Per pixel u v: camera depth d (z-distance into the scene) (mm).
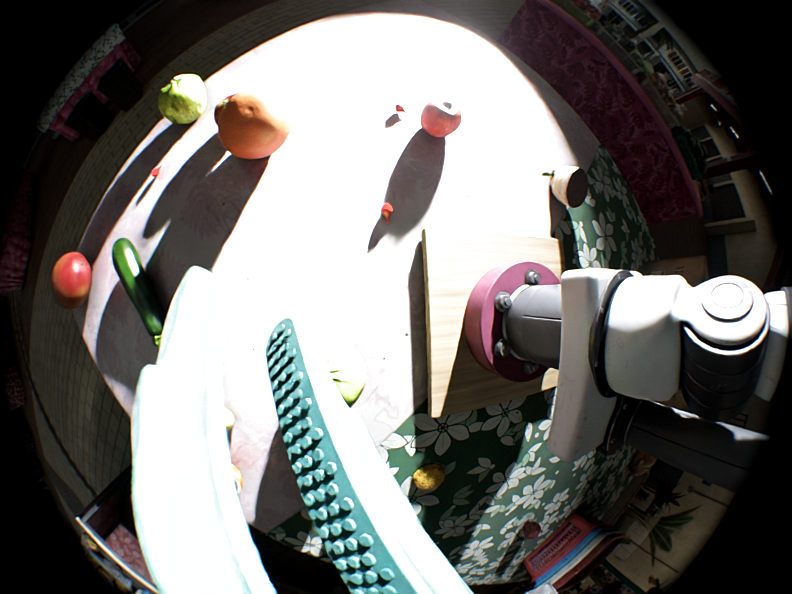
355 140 306
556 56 824
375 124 311
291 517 292
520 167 356
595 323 138
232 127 192
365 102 307
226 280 280
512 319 260
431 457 332
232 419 265
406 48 316
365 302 314
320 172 299
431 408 311
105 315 227
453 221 333
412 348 325
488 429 349
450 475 340
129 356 242
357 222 310
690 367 65
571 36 577
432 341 309
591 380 141
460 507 347
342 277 308
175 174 254
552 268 344
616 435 145
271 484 290
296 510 296
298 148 292
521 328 242
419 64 322
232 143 209
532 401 364
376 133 311
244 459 283
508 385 332
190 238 267
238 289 284
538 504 390
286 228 294
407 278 323
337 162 303
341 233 307
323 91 294
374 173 312
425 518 335
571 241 376
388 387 320
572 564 259
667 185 869
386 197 316
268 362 66
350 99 302
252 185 282
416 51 320
